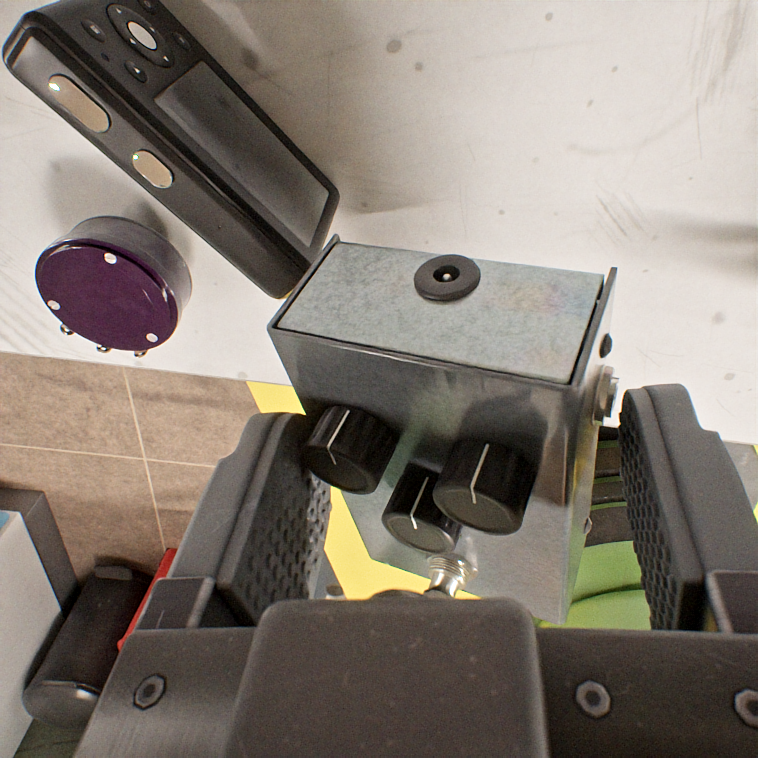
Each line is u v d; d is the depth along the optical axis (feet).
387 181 0.775
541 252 0.819
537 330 0.392
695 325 0.872
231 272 0.876
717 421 0.977
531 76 0.691
